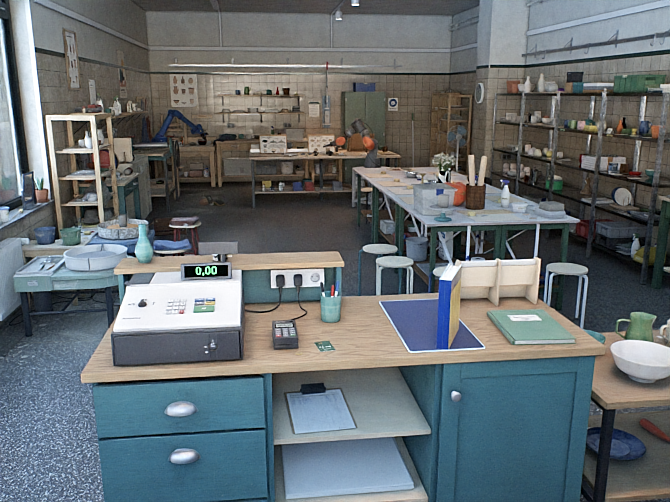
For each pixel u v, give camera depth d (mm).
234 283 2172
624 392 2226
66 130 6679
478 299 2577
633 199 6745
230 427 2017
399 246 6039
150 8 11585
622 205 6532
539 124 8046
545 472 2221
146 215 8770
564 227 5037
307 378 2540
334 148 10392
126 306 2035
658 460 2511
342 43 12487
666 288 5796
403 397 2381
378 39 12555
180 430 1998
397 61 12706
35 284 4545
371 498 2215
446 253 5400
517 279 2508
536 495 2240
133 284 2139
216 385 1976
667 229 5628
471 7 11473
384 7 11467
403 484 2264
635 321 2512
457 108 11649
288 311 2436
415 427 2166
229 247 2250
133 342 1919
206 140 12466
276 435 2116
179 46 12120
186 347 1944
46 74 6087
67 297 5547
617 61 6982
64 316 5072
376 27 12494
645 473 2425
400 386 2470
